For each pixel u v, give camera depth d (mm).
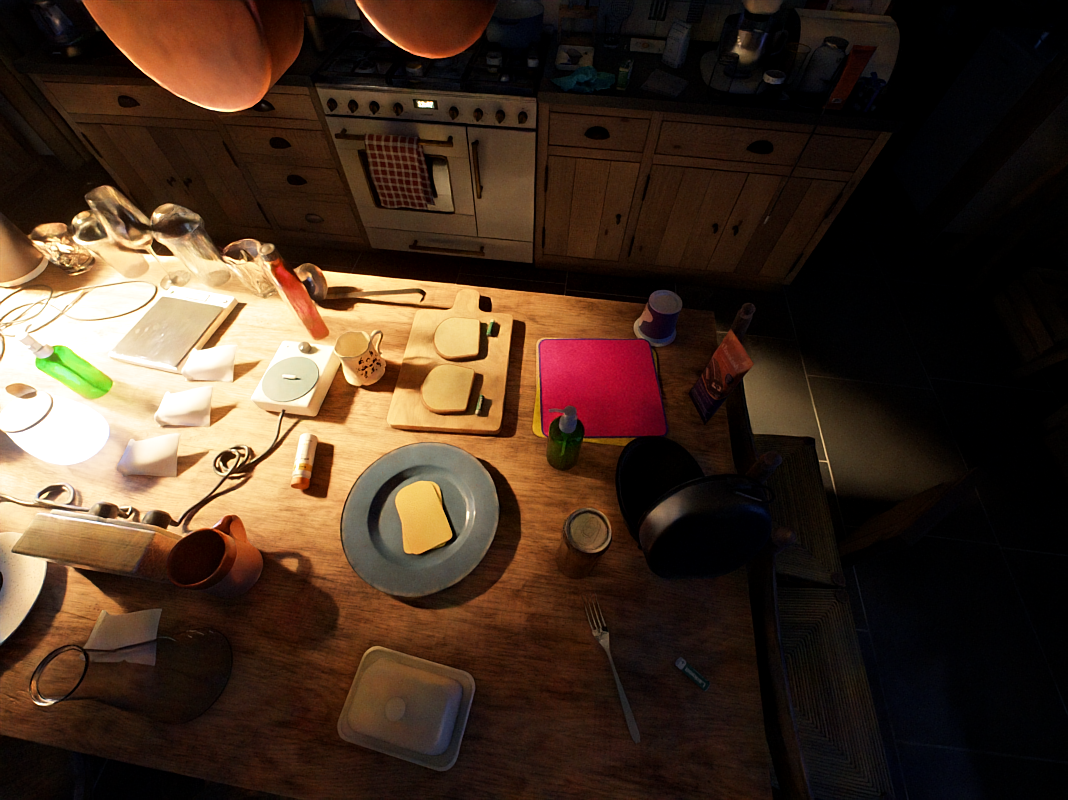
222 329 953
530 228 2111
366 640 636
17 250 988
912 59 3174
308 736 574
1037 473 1782
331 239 2370
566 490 763
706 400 797
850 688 1003
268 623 646
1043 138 1995
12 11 3368
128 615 618
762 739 577
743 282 2306
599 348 927
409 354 898
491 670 618
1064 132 1962
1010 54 2147
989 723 1326
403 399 839
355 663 620
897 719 1333
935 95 3223
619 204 1973
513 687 607
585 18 1743
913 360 2097
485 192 1980
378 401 857
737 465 840
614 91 1605
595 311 992
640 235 2095
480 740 574
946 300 2322
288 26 436
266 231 2381
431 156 1864
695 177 1822
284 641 634
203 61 427
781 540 645
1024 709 1344
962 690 1373
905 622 1480
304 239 2459
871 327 2209
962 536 1640
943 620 1484
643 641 639
